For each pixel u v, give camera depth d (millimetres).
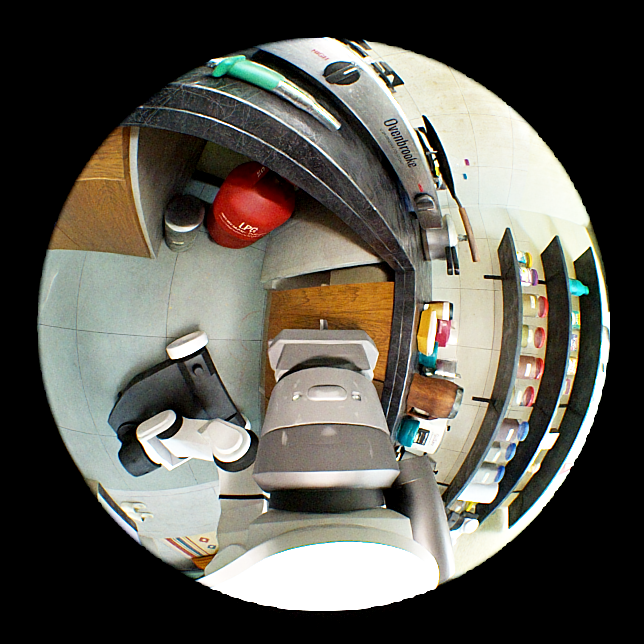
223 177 620
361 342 166
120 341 377
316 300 668
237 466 265
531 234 333
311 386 93
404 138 132
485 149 191
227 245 661
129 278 394
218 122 53
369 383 110
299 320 728
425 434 477
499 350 523
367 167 179
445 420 465
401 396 400
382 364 471
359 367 134
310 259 661
